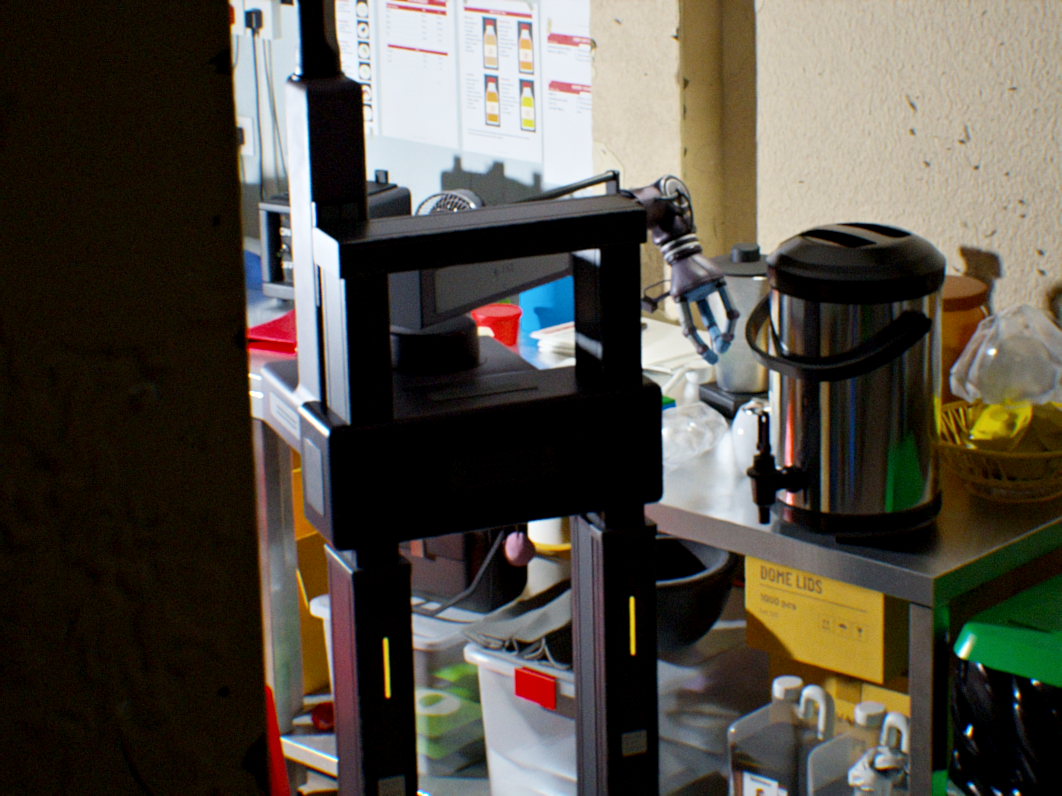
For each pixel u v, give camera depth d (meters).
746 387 4.529
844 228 3.944
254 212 6.013
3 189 0.956
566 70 5.292
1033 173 4.619
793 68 4.922
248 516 1.065
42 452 0.986
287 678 4.870
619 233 3.614
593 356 3.677
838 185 4.906
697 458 4.320
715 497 4.137
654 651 3.765
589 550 3.745
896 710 4.278
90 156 0.982
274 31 5.816
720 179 5.078
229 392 1.048
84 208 0.983
